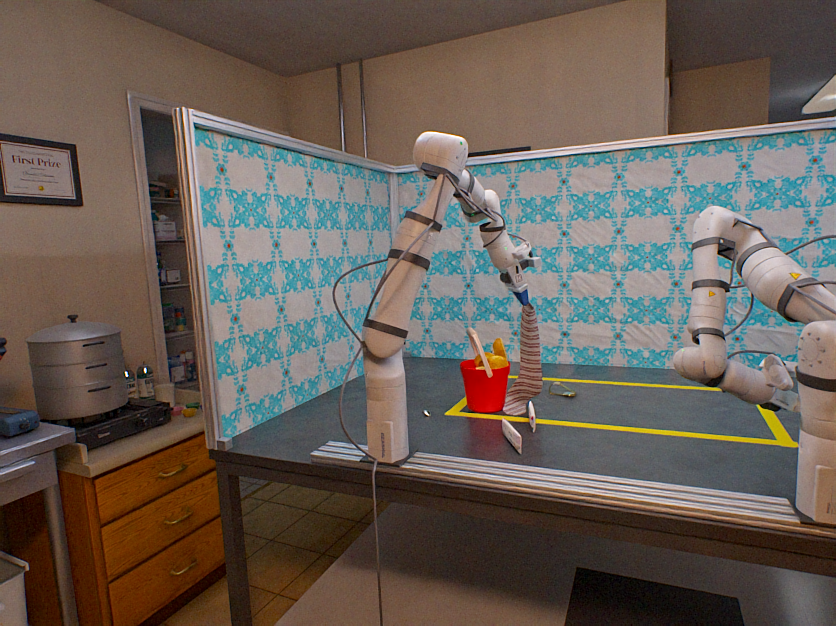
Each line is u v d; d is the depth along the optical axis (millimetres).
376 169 2207
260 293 1570
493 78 2686
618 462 1196
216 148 1402
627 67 2414
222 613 2039
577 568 1598
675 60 3221
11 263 1920
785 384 1101
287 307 1689
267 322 1601
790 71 3544
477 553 1965
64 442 1495
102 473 1705
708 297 1138
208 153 1377
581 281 2102
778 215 1814
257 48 2749
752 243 1132
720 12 2549
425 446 1341
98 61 2192
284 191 1667
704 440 1302
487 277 2252
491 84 2695
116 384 1833
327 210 1893
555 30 2526
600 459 1217
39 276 2006
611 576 1554
